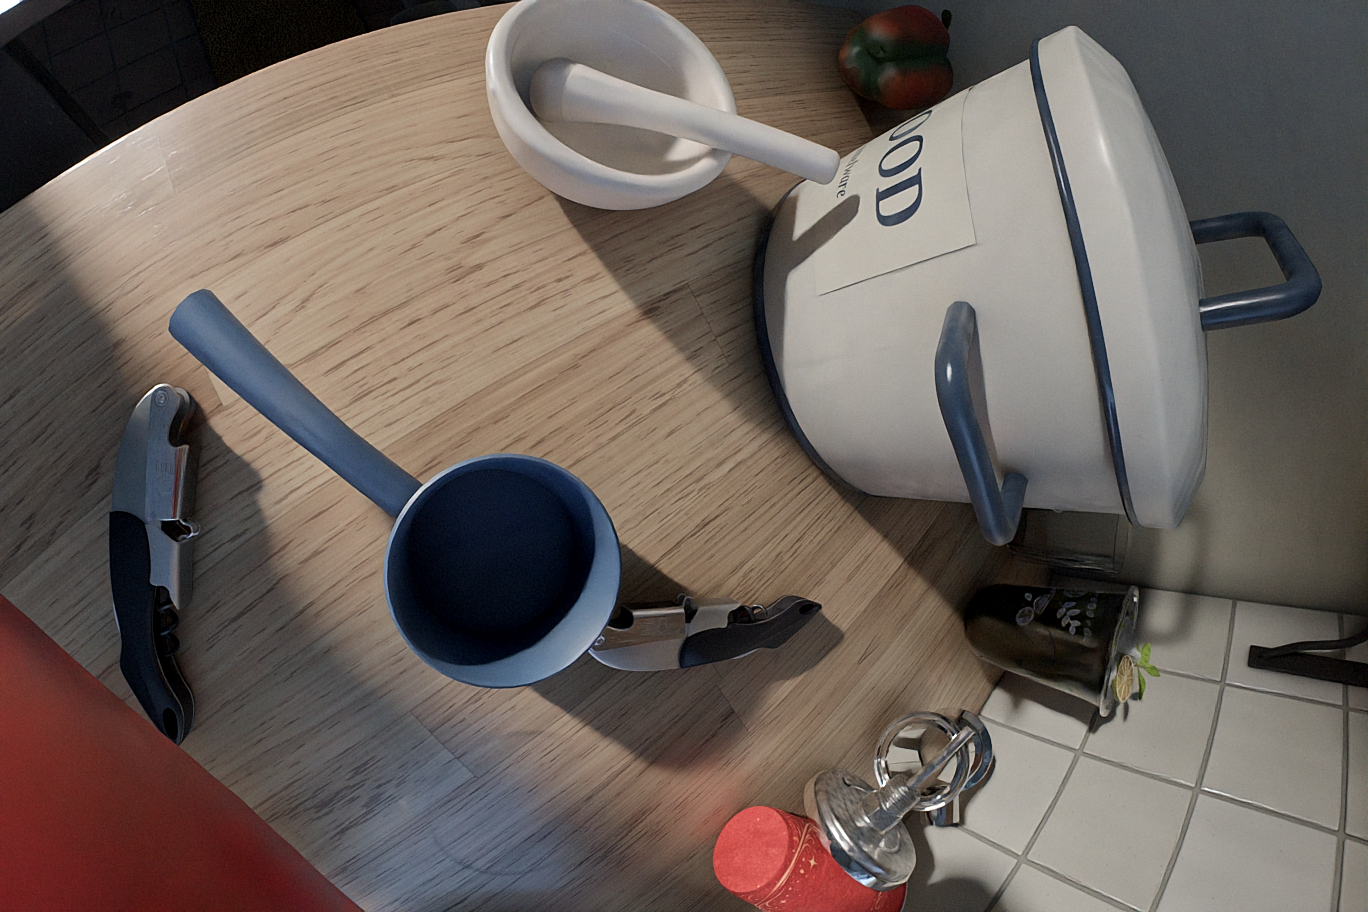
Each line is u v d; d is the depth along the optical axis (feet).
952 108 0.424
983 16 0.732
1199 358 0.287
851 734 0.860
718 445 0.691
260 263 0.401
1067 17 0.593
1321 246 0.408
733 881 0.593
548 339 0.571
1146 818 0.607
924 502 0.956
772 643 0.685
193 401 0.368
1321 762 0.384
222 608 0.382
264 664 0.402
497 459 0.423
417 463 0.497
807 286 0.604
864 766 0.892
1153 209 0.249
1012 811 0.849
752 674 0.727
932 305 0.449
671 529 0.654
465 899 0.490
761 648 0.734
